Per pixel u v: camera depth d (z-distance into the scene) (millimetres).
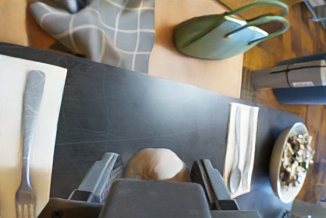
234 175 366
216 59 722
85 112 211
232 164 362
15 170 169
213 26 498
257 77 1610
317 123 2904
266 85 1571
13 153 168
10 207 164
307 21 2568
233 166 365
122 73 234
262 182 446
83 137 211
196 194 54
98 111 220
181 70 662
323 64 1155
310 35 2630
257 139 419
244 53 1575
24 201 171
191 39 566
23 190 167
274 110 460
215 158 340
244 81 1587
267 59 1806
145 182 57
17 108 169
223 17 467
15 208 167
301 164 440
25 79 172
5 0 354
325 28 3307
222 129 347
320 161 3204
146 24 558
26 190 169
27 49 174
